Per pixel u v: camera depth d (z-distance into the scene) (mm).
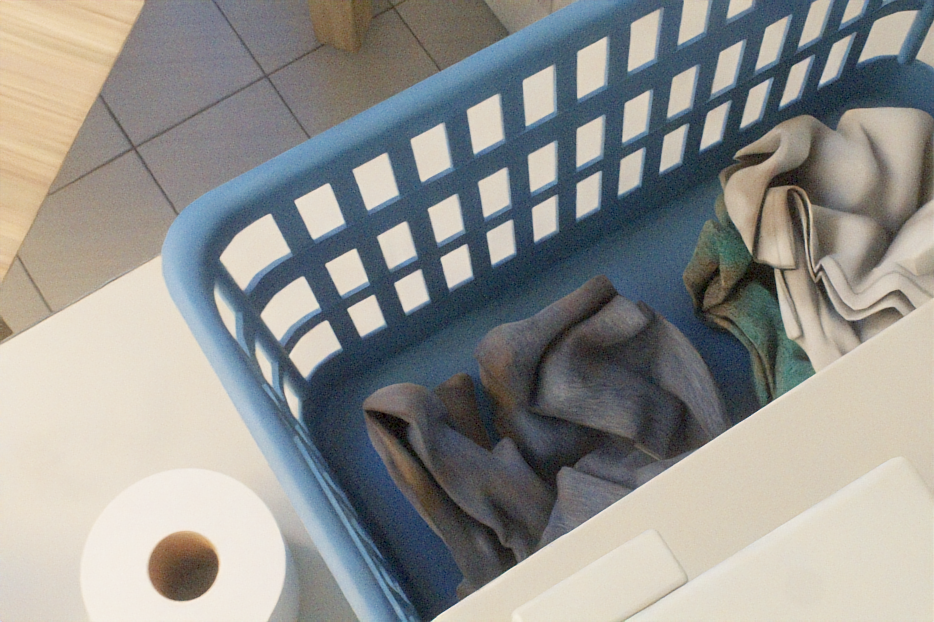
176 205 2037
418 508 927
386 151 803
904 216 937
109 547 867
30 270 2003
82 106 1232
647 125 942
